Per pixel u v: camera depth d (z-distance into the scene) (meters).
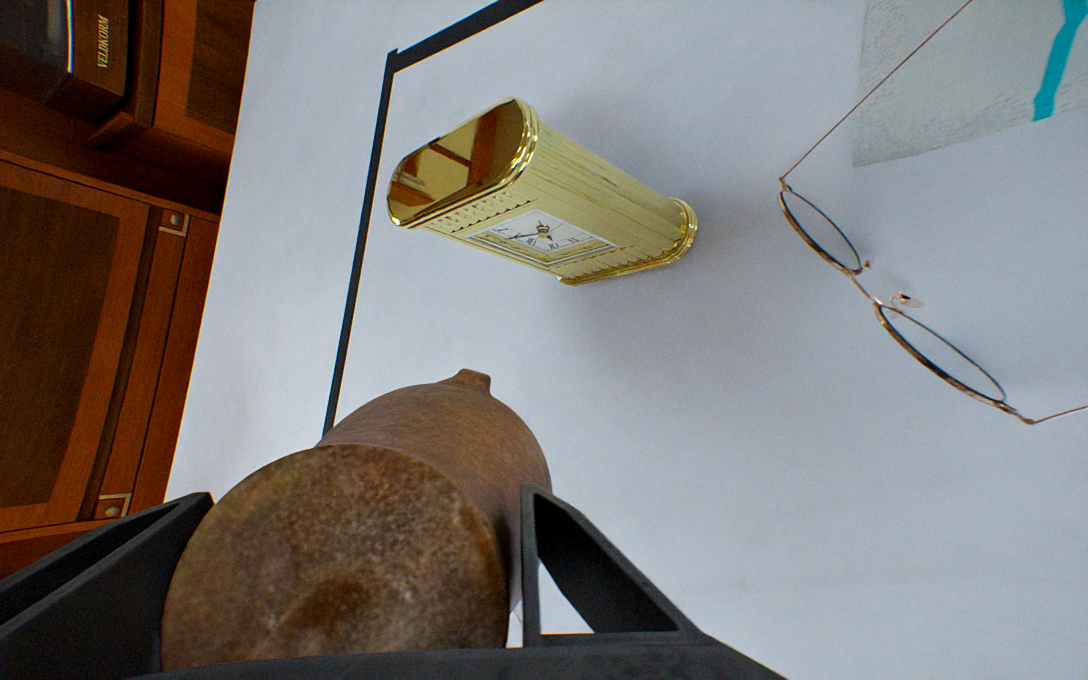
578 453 0.360
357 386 0.568
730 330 0.301
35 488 1.312
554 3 0.440
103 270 1.342
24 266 1.269
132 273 1.377
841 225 0.271
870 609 0.242
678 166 0.339
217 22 1.408
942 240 0.243
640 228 0.297
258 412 0.733
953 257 0.240
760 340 0.289
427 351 0.493
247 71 0.965
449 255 0.491
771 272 0.290
